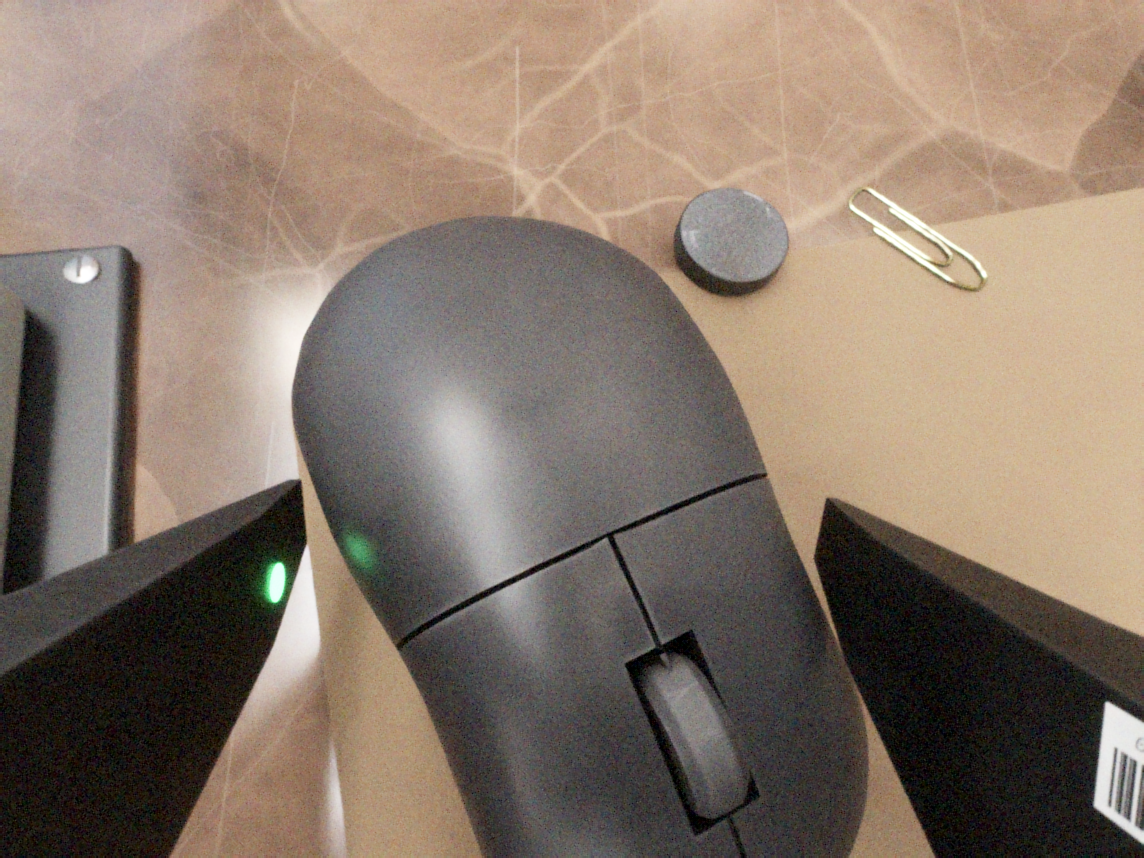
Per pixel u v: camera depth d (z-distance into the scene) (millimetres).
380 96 160
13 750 55
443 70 164
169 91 156
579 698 82
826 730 92
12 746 55
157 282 140
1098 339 149
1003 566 130
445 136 158
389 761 111
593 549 86
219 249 144
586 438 90
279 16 166
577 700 82
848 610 95
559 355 95
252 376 135
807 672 92
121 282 134
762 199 147
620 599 85
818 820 91
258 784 112
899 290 149
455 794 110
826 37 178
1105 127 175
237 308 139
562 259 106
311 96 159
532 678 82
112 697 64
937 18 183
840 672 97
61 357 128
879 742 118
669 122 164
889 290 149
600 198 155
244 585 84
